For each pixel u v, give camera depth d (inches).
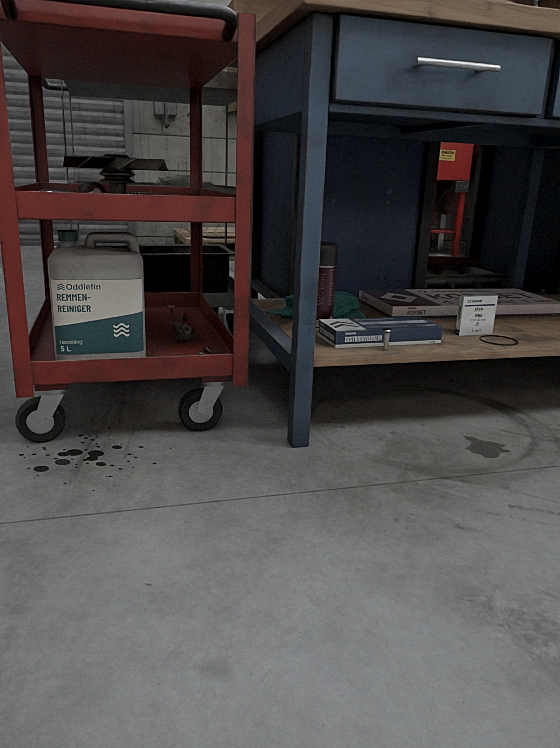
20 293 44.38
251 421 56.91
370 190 75.75
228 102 86.35
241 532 39.22
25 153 167.53
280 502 43.01
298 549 37.67
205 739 24.79
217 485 45.00
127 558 36.13
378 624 31.59
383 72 43.19
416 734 25.40
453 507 43.27
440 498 44.43
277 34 48.85
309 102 43.26
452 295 72.62
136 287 49.30
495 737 25.41
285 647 29.80
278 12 45.37
